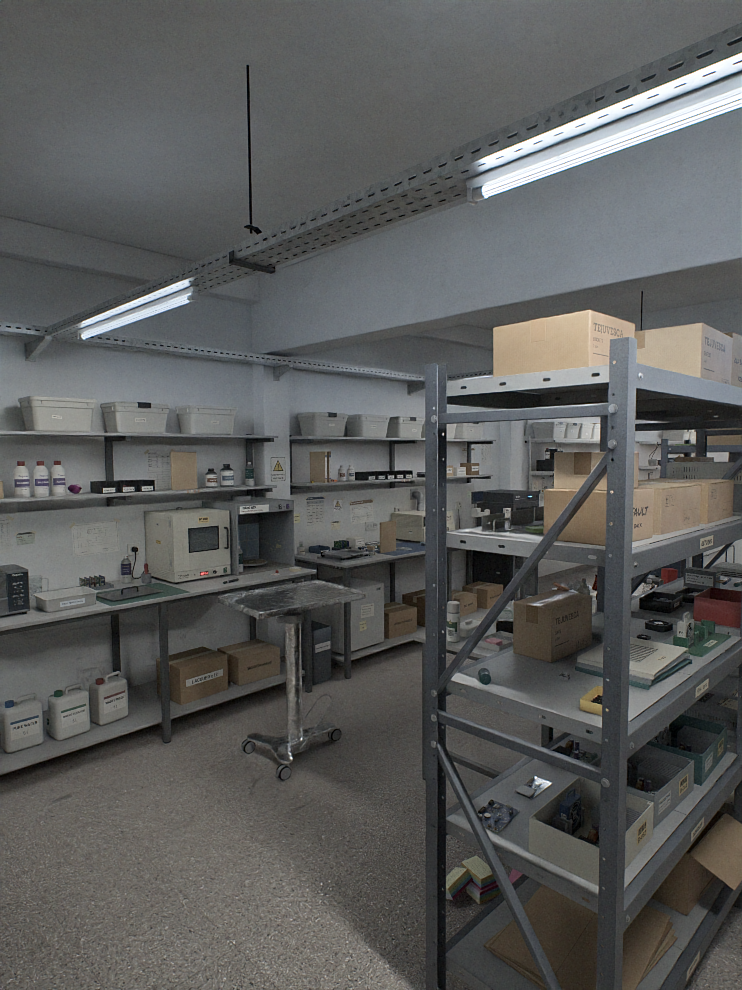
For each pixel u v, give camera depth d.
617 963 1.532
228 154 2.875
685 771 2.042
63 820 2.982
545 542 1.596
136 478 4.342
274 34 2.055
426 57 2.180
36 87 2.341
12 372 3.768
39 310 3.857
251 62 2.201
